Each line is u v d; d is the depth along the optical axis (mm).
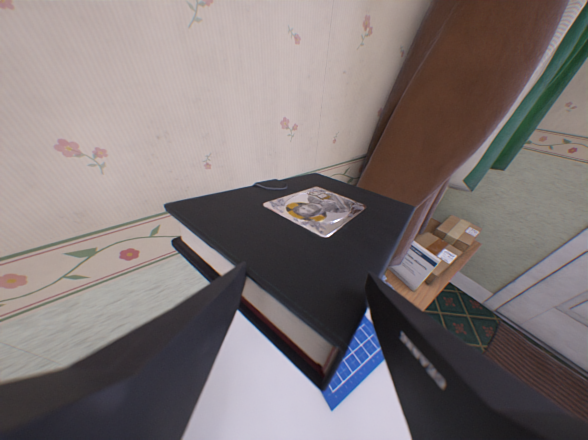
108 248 260
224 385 345
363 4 279
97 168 209
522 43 269
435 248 931
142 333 50
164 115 218
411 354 60
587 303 921
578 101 757
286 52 255
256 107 271
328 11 257
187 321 55
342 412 325
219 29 205
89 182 212
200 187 287
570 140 801
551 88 692
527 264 1040
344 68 318
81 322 295
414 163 386
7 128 163
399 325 66
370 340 410
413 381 59
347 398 339
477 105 313
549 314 1039
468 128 332
